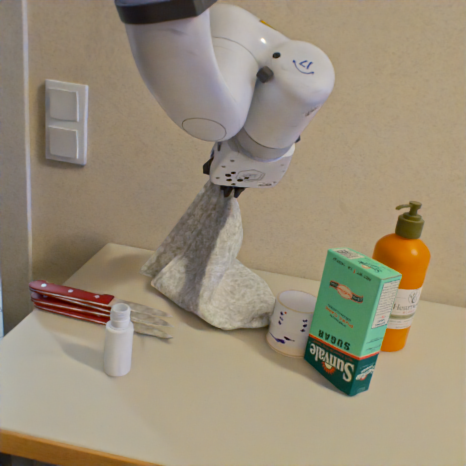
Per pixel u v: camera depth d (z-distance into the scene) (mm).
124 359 568
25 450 479
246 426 526
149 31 359
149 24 356
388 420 567
